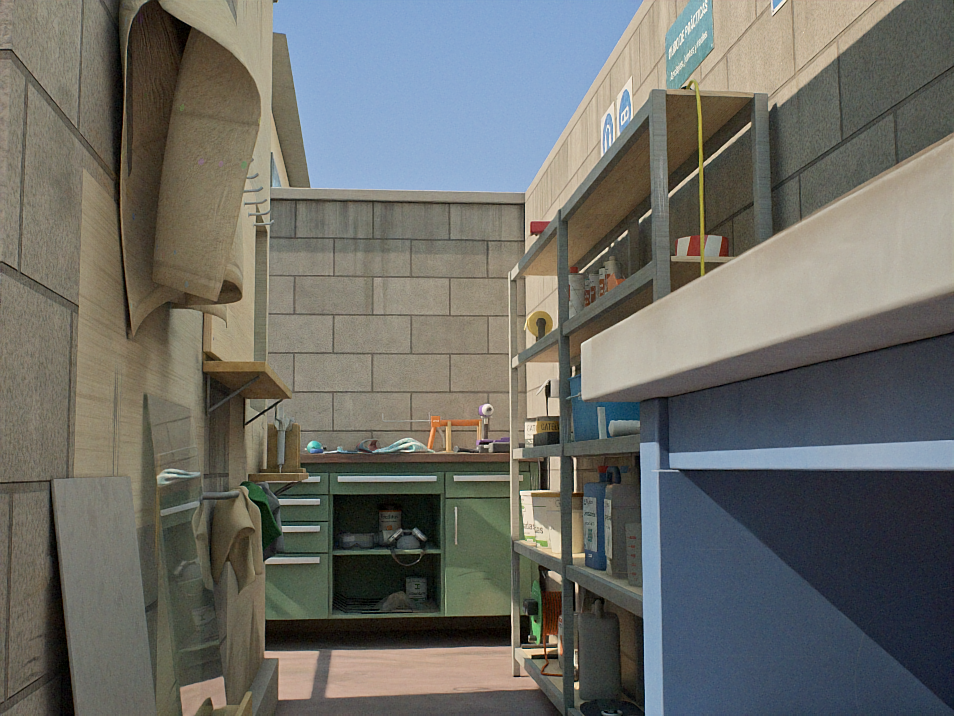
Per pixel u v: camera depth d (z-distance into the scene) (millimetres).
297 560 4909
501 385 5734
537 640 4140
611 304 2689
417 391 5684
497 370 5740
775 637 657
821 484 669
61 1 1186
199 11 1418
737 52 2564
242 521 2385
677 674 648
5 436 1007
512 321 4420
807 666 657
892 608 666
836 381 439
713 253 2393
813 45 2133
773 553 662
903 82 1777
